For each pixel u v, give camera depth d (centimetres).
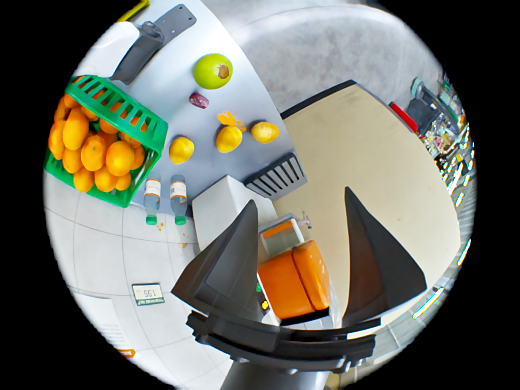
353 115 93.3
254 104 33.7
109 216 25.0
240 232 8.4
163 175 41.8
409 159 60.4
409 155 60.8
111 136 16.9
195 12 7.8
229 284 6.5
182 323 25.4
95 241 16.0
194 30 11.8
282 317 31.1
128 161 18.2
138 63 7.2
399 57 53.9
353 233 6.5
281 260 38.3
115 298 12.1
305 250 37.1
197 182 53.0
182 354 13.6
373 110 84.4
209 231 50.9
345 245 71.8
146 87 17.4
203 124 33.3
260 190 72.2
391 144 71.3
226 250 7.0
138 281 23.7
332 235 78.1
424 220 43.4
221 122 35.1
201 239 51.6
